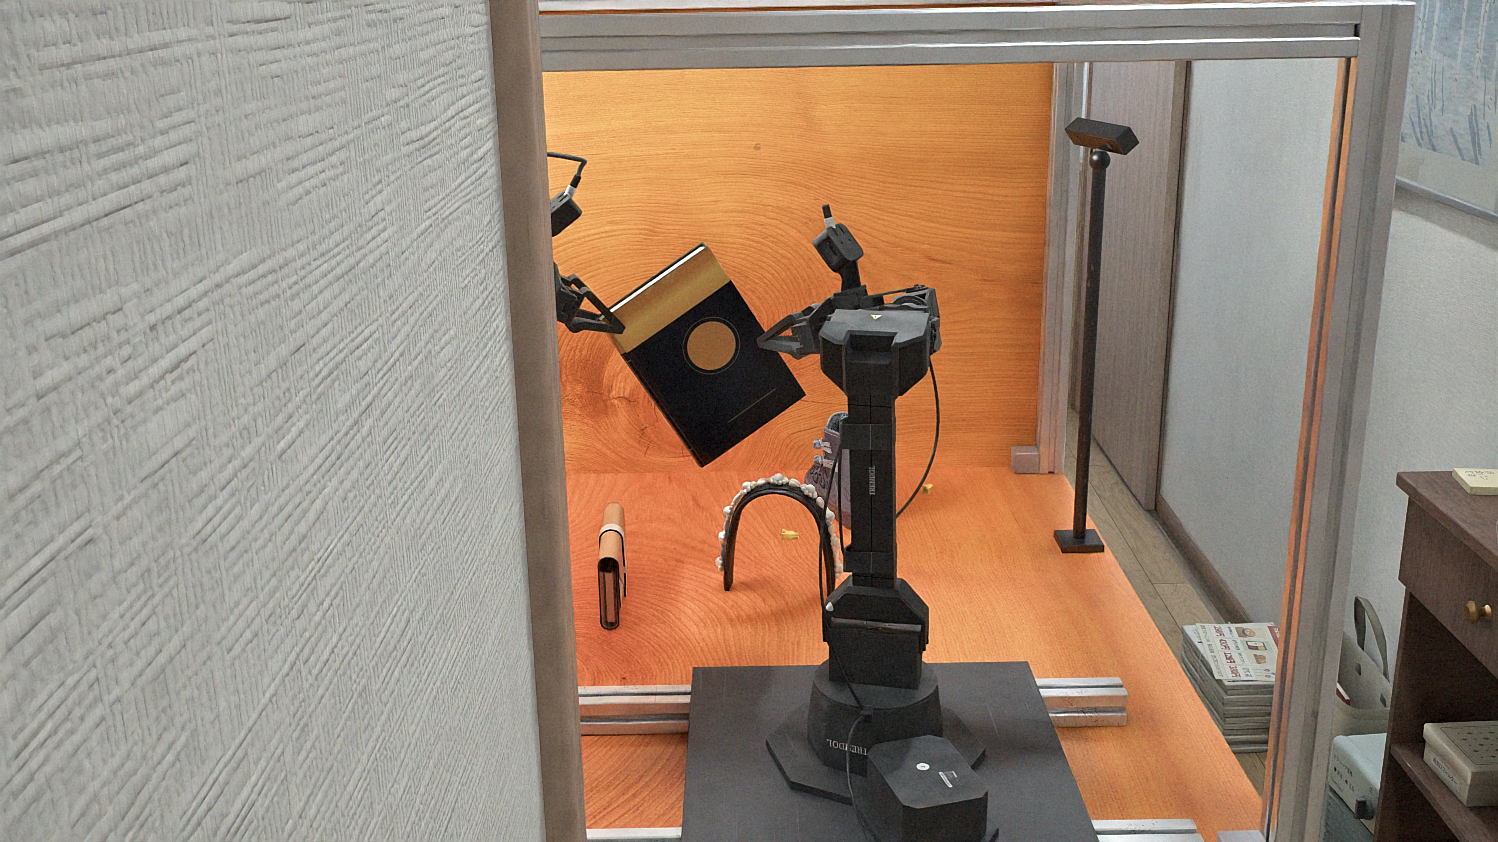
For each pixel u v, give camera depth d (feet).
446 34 0.906
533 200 1.095
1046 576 6.603
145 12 0.463
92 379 0.423
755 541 7.047
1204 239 12.587
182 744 0.484
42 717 0.391
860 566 4.618
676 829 4.534
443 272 0.888
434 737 0.847
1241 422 11.676
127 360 0.446
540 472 1.159
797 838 4.443
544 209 1.124
